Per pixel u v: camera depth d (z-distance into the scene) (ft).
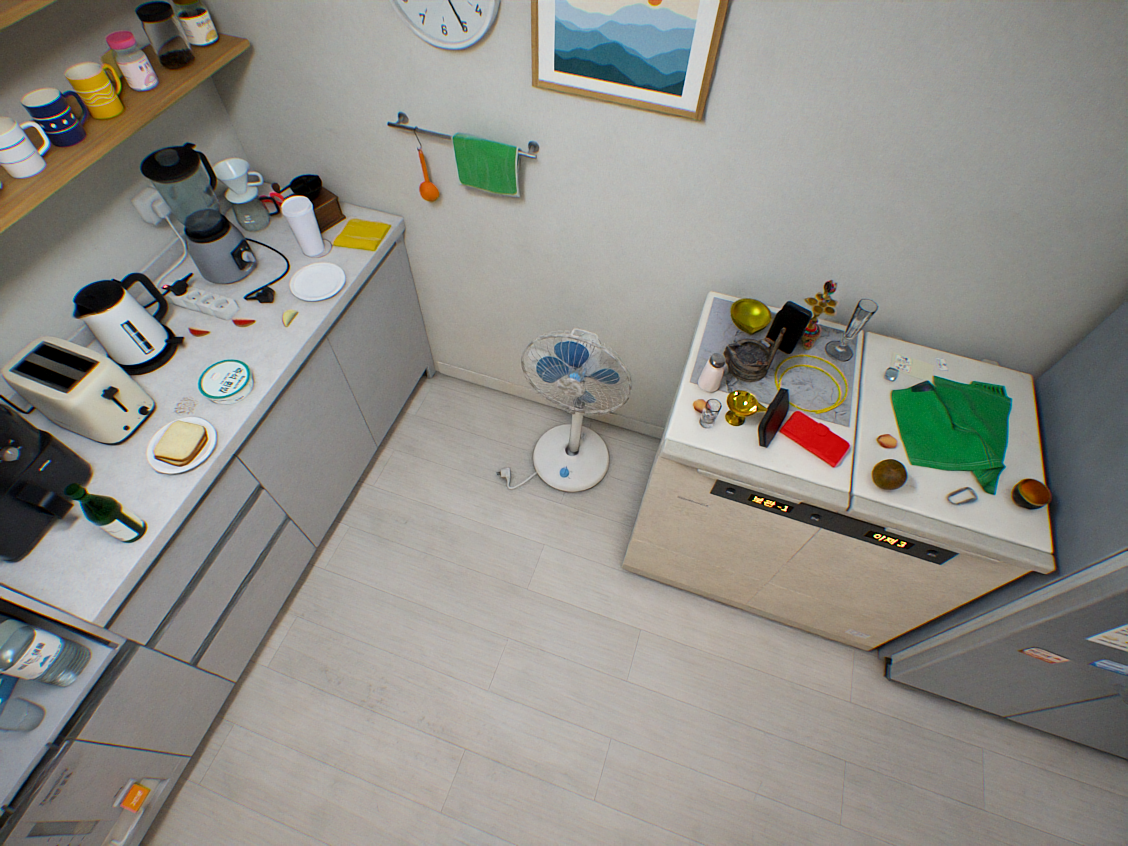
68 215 5.028
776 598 6.461
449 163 5.848
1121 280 4.576
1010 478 4.628
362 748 6.239
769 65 4.218
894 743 6.384
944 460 4.692
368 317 6.667
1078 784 6.197
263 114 6.121
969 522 4.411
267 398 5.293
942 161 4.338
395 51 5.080
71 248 5.136
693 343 5.335
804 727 6.454
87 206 5.160
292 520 6.419
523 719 6.433
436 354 8.667
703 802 6.048
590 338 6.327
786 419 4.883
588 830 5.894
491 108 5.218
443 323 8.004
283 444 5.835
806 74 4.184
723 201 5.197
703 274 5.907
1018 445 4.800
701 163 4.983
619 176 5.341
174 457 4.744
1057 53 3.614
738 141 4.730
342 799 5.983
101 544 4.455
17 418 4.087
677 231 5.604
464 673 6.676
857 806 6.056
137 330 5.093
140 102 4.702
